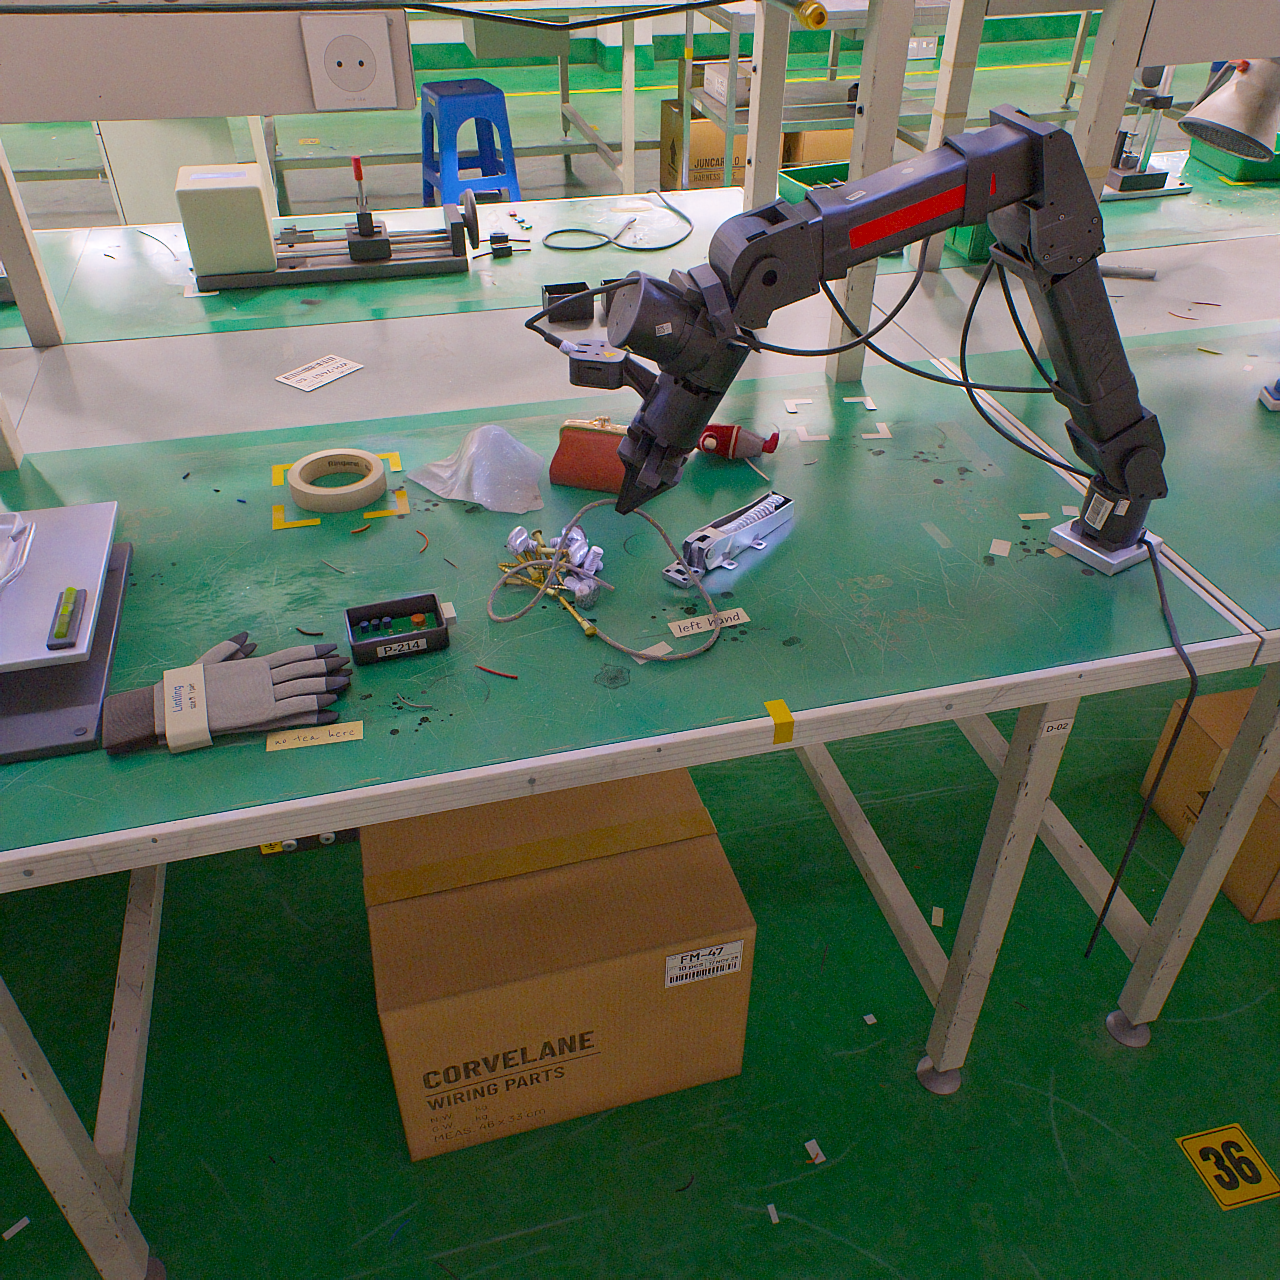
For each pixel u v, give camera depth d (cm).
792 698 98.3
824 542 118.6
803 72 690.7
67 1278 136.1
